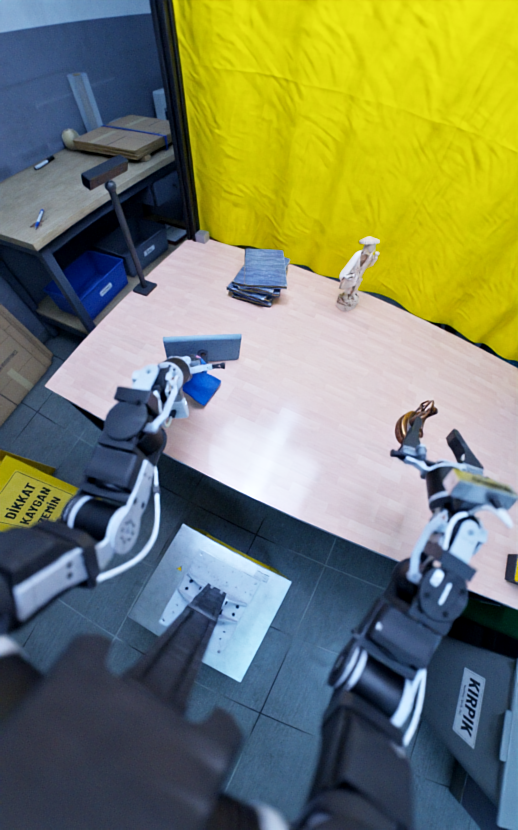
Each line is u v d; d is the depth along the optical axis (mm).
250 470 655
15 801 70
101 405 689
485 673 700
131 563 295
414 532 621
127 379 724
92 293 1280
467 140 486
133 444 342
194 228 930
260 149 678
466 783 823
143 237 1653
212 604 550
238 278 808
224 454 665
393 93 469
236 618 702
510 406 794
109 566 1139
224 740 149
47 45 869
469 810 762
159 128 1139
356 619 1129
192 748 131
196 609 458
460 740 662
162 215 1991
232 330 811
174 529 1233
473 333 867
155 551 1186
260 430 695
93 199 930
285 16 431
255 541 1243
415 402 764
